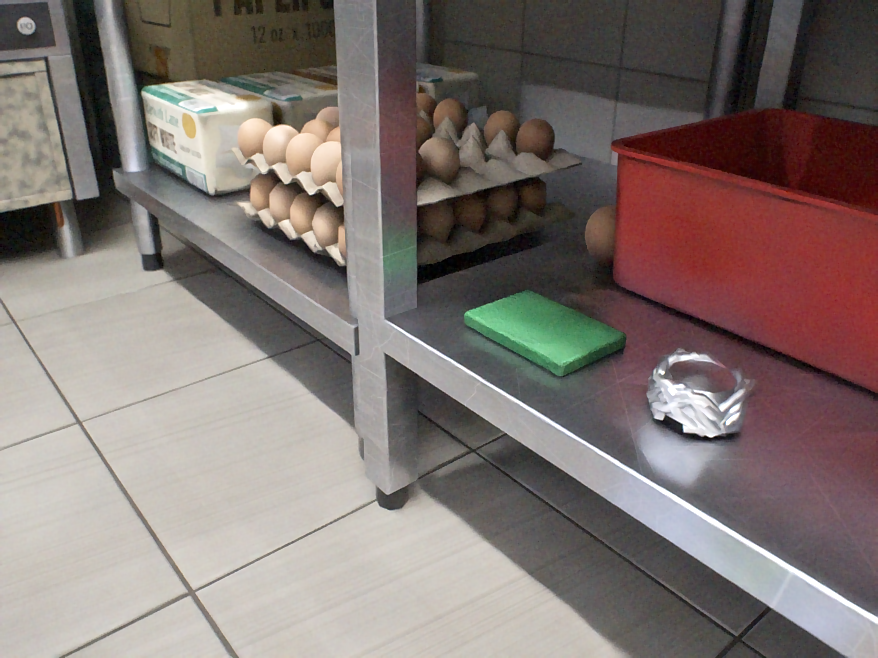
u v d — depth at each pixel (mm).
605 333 530
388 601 582
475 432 783
